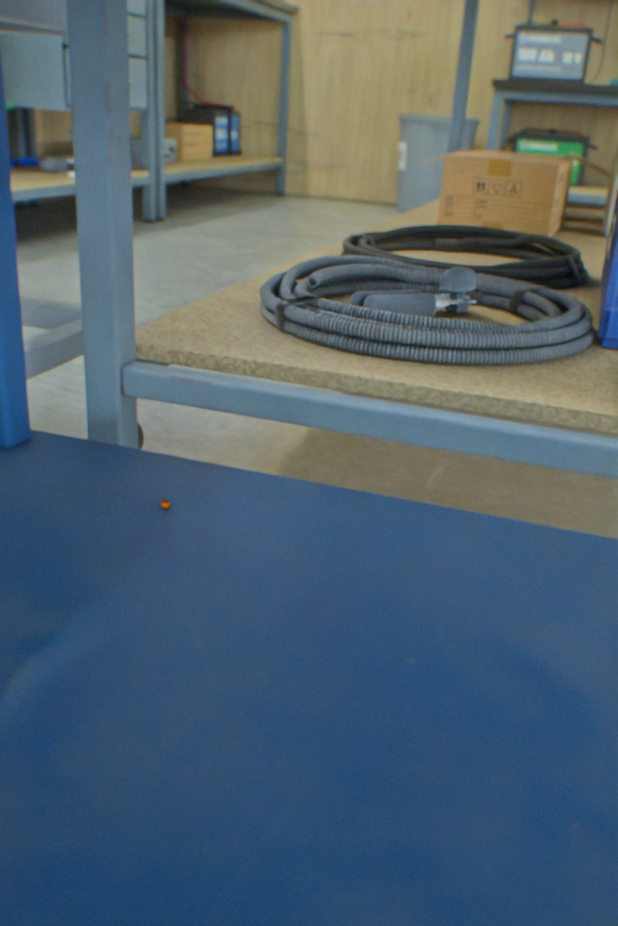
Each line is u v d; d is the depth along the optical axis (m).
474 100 4.234
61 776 0.397
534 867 0.365
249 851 0.364
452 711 0.458
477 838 0.378
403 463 1.209
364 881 0.353
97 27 0.734
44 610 0.522
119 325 0.842
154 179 3.269
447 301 1.087
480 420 0.779
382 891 0.349
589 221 2.273
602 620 0.551
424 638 0.520
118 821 0.374
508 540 0.648
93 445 0.770
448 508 0.694
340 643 0.509
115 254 0.812
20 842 0.361
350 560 0.604
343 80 4.387
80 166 0.786
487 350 0.882
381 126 4.412
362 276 1.191
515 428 0.765
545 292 1.110
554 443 0.750
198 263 2.571
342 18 4.281
